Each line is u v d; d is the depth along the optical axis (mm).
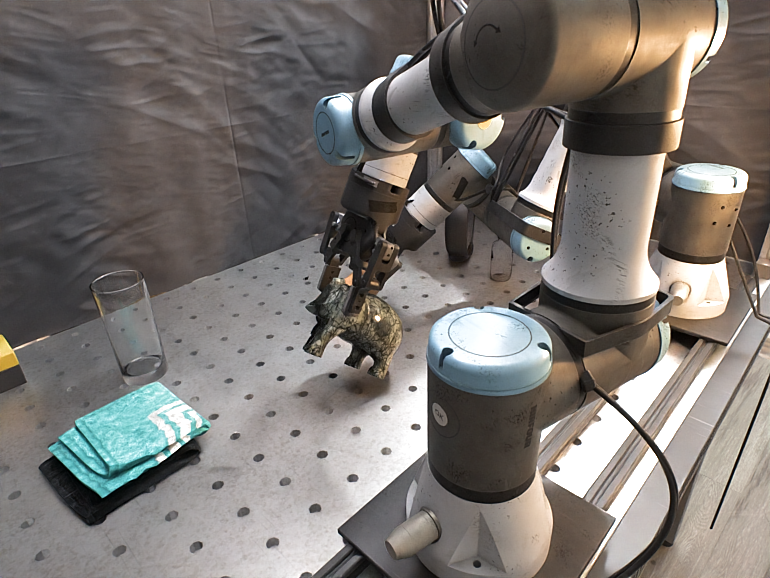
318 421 629
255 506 521
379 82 431
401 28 1185
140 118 835
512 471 374
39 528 509
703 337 714
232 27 902
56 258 807
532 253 695
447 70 323
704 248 720
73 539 496
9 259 765
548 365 351
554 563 427
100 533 501
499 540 393
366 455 577
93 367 751
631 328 388
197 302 916
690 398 639
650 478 536
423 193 781
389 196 587
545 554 423
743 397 1747
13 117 714
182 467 572
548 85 273
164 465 564
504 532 392
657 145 335
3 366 695
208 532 497
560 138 669
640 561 373
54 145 760
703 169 716
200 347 786
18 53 698
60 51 735
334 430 614
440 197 770
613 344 387
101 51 768
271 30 956
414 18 1204
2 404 683
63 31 730
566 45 261
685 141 974
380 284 596
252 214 1049
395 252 584
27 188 752
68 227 805
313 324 833
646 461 553
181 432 570
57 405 677
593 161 357
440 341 362
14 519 519
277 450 589
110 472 518
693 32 312
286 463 571
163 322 858
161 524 507
